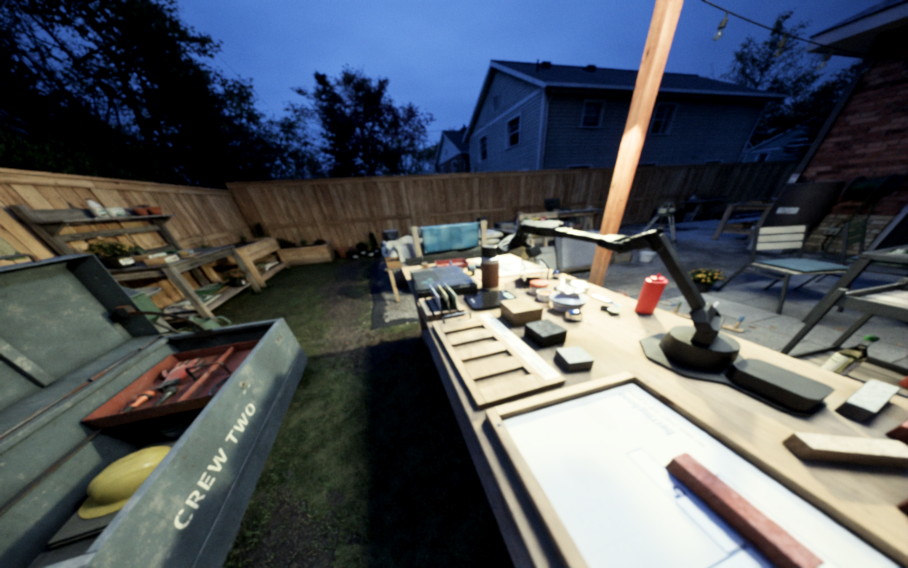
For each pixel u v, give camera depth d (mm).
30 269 1006
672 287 2760
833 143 3367
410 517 891
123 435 1097
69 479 905
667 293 2613
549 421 457
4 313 931
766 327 1903
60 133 3441
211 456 810
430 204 5615
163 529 626
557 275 1217
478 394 518
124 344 1299
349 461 1094
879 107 3015
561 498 341
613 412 467
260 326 1527
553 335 672
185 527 677
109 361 1158
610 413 465
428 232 2808
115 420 1007
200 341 1474
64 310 1103
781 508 316
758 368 507
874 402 429
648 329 749
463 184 5586
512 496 355
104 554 512
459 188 5607
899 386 1079
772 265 2176
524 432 439
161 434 1208
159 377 1303
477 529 848
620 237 633
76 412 969
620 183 1726
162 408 1037
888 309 930
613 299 967
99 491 852
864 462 363
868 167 3180
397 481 1010
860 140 3181
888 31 2830
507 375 584
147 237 2699
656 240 549
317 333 2237
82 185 2200
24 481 808
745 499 302
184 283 2236
